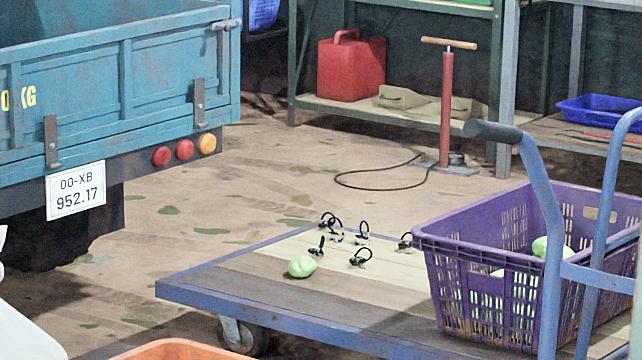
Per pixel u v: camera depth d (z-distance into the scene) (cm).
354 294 429.8
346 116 669.1
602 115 607.3
